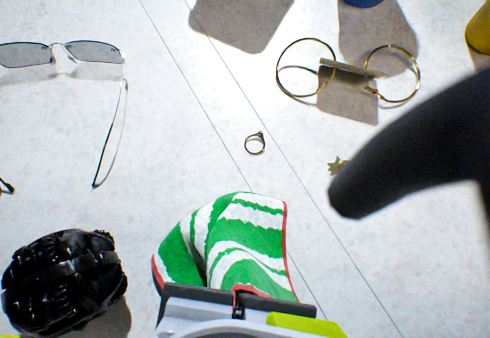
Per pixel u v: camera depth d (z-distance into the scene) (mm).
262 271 217
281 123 337
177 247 293
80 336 283
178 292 123
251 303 123
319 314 281
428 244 295
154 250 302
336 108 340
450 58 352
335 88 347
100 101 352
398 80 347
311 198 312
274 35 370
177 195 317
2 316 291
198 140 334
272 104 344
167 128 339
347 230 301
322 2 381
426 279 287
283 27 373
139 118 344
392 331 276
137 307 288
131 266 298
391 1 377
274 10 380
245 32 372
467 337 274
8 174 330
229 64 360
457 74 346
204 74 358
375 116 335
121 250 303
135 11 386
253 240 276
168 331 104
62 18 386
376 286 286
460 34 360
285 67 357
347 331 276
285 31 371
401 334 275
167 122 341
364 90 345
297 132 333
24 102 354
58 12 389
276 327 92
